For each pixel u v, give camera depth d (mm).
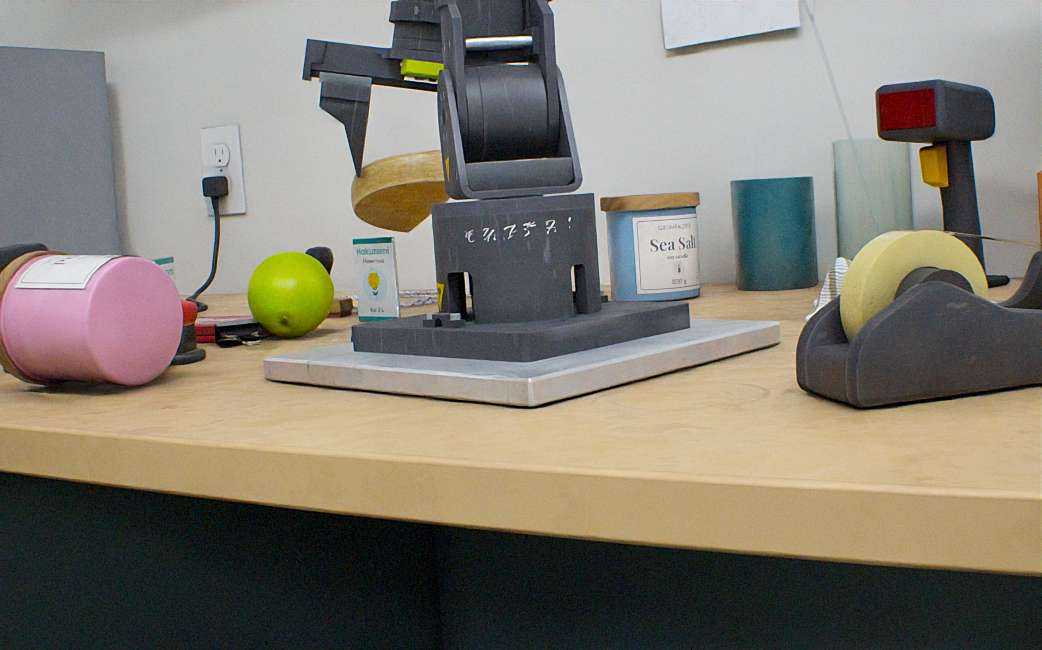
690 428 479
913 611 1040
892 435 438
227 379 713
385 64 909
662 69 1178
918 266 507
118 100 1583
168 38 1520
